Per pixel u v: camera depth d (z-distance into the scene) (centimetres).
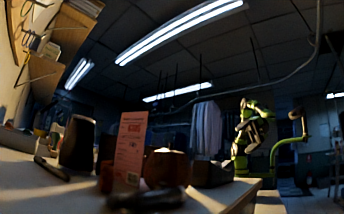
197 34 217.6
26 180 10.3
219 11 142.8
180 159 24.2
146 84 408.3
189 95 453.8
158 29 186.4
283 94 370.1
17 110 53.2
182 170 23.2
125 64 271.2
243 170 65.8
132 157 26.3
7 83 29.3
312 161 285.4
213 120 199.8
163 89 427.7
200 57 262.8
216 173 31.6
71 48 86.7
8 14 13.2
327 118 288.0
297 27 155.8
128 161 26.3
